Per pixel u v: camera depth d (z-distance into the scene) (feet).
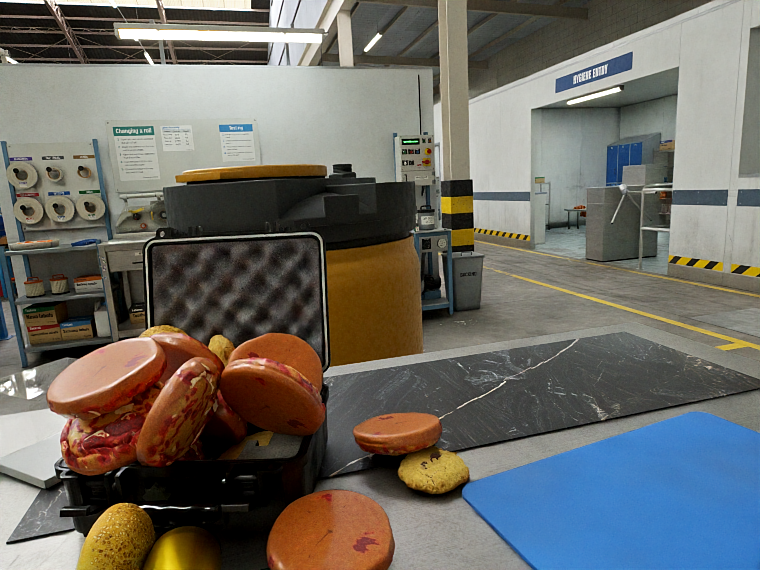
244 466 1.368
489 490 1.554
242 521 1.416
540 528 1.374
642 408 2.052
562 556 1.268
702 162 16.892
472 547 1.336
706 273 17.168
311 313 1.948
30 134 12.555
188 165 13.616
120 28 11.562
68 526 1.503
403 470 1.631
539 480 1.592
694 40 16.710
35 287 12.236
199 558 1.115
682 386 2.239
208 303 1.993
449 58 19.038
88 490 1.391
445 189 20.331
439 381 2.447
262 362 1.370
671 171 33.365
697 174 17.122
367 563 1.184
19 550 1.422
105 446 1.351
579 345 2.855
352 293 5.326
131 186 13.325
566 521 1.396
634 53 19.195
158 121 13.238
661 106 34.750
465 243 20.434
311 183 5.424
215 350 1.780
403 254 5.927
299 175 5.321
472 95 61.293
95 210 12.981
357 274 5.350
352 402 2.263
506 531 1.369
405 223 5.872
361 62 53.049
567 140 37.672
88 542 1.100
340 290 5.260
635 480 1.564
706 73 16.417
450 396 2.269
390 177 15.256
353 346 5.424
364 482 1.657
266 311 1.977
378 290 5.514
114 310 11.903
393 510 1.506
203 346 1.662
